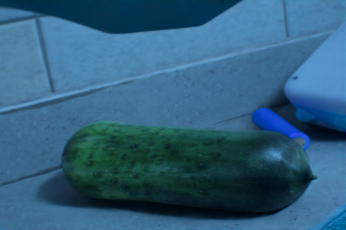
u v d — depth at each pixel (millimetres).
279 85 562
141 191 390
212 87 529
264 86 555
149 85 501
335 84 466
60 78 482
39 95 477
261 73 550
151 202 413
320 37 571
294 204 389
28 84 471
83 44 484
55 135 473
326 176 421
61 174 474
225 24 540
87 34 483
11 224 404
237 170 361
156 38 512
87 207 416
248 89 547
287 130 465
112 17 102
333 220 352
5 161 459
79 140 405
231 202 369
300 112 494
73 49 481
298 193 372
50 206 423
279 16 564
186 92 518
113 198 408
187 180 373
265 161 358
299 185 366
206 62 521
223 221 378
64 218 404
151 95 504
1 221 409
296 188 366
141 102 501
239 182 361
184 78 514
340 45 497
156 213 398
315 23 586
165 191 382
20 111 456
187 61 522
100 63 494
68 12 92
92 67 492
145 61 512
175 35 519
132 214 400
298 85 487
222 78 532
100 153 396
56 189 449
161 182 380
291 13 570
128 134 400
